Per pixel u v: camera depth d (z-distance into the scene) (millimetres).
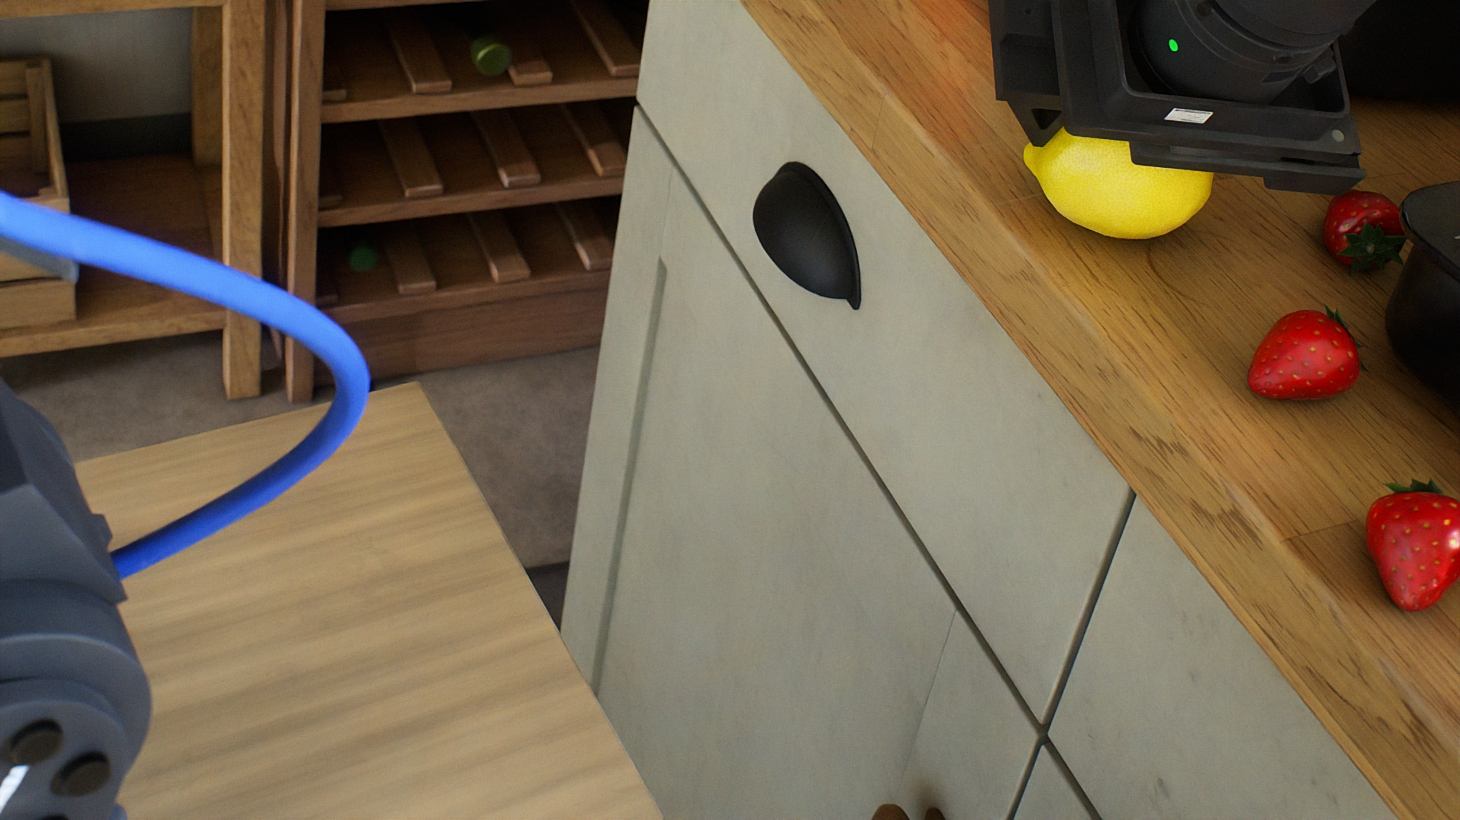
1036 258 614
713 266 960
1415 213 561
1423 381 560
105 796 323
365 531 572
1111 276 610
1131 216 603
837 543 832
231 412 1696
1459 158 727
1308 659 488
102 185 1806
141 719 331
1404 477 531
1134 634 606
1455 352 544
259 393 1719
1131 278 611
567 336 1846
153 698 500
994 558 694
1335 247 630
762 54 878
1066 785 653
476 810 483
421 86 1596
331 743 495
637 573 1141
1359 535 504
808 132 833
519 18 1737
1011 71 583
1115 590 615
